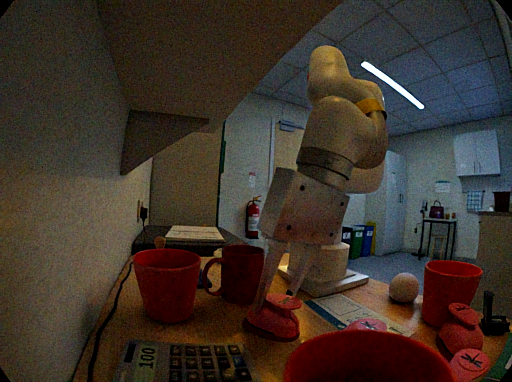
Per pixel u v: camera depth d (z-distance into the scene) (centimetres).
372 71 184.2
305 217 25.0
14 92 6.6
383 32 129.3
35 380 5.6
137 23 16.8
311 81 30.1
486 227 111.1
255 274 35.6
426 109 243.1
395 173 342.2
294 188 22.9
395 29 120.8
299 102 302.3
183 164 125.9
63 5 7.6
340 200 28.5
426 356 8.4
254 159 282.2
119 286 34.2
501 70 97.7
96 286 25.1
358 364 11.9
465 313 15.6
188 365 16.2
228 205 267.5
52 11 6.8
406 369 9.3
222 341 23.5
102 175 29.5
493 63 97.2
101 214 29.9
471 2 55.7
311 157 24.5
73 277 17.6
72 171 18.1
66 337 12.7
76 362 12.9
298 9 15.9
